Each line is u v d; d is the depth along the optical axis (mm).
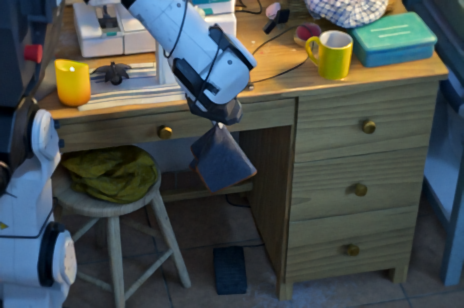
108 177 2881
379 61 2839
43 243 2394
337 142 2908
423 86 2861
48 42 2058
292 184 2961
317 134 2876
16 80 1977
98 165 2856
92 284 3032
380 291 3287
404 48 2834
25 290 2510
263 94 2751
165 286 3282
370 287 3299
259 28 2981
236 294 3264
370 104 2857
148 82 2772
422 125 2939
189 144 3531
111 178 2878
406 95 2866
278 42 2930
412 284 3313
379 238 3156
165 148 3519
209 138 2528
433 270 3361
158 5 1953
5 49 1922
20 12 1920
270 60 2863
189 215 3529
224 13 2879
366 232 3130
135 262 3358
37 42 2024
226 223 3504
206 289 3277
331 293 3274
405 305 3245
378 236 3151
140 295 3252
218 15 2877
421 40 2844
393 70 2840
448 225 3245
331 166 2953
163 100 2714
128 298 3241
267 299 3251
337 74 2784
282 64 2850
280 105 2793
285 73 2818
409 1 3312
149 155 3033
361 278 3328
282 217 3076
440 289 3300
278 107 2795
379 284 3310
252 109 2780
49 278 2432
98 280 3024
